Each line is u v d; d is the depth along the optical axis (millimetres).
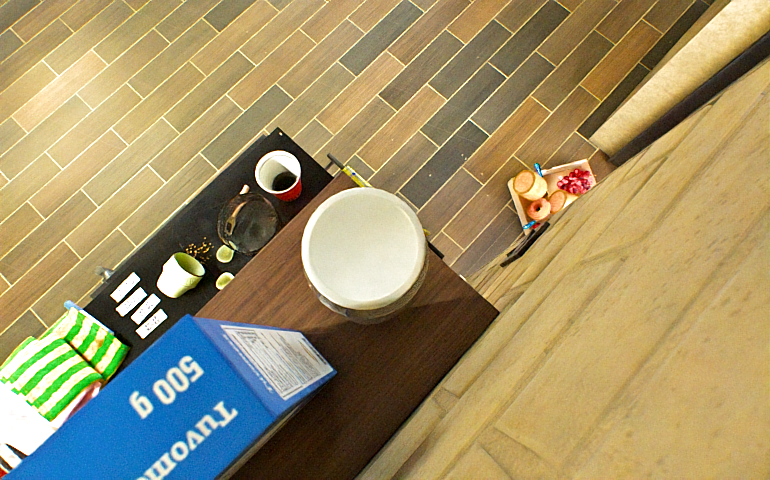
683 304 176
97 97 2176
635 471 124
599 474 136
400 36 2227
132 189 2071
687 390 132
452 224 2014
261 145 1117
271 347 301
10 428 930
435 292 493
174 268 968
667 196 303
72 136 2133
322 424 465
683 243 221
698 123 396
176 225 1075
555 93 2147
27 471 195
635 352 178
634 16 2232
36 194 2072
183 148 2112
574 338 246
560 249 499
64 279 1984
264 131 2125
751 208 190
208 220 1077
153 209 2049
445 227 2011
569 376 213
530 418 213
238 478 455
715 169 266
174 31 2250
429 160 2082
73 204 2060
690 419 122
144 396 201
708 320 150
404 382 473
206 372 203
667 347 166
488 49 2204
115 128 2139
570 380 208
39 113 2162
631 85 2150
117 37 2248
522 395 246
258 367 237
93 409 201
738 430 106
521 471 186
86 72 2207
